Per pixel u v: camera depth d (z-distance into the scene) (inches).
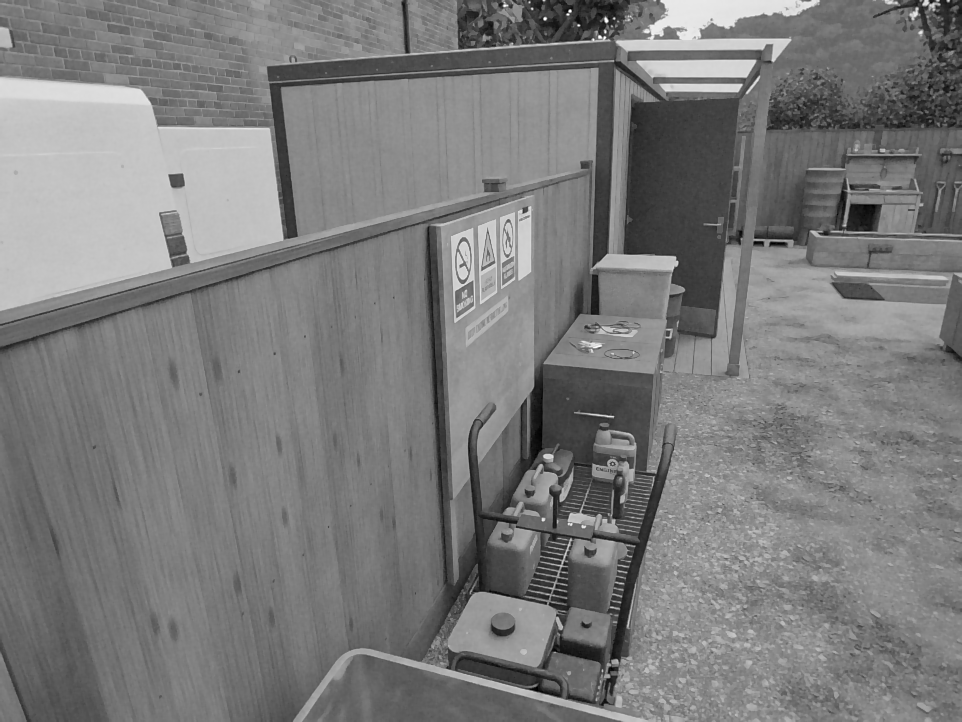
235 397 45.22
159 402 38.49
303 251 50.98
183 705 42.83
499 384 101.25
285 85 198.70
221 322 43.22
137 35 201.03
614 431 116.52
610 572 83.89
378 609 70.63
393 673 52.04
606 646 56.59
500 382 101.69
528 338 116.42
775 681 80.24
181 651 42.19
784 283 298.14
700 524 113.75
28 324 30.19
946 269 316.71
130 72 199.90
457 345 81.65
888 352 200.90
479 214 85.21
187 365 40.57
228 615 46.49
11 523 30.36
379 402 66.51
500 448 112.00
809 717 75.04
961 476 127.16
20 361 30.34
